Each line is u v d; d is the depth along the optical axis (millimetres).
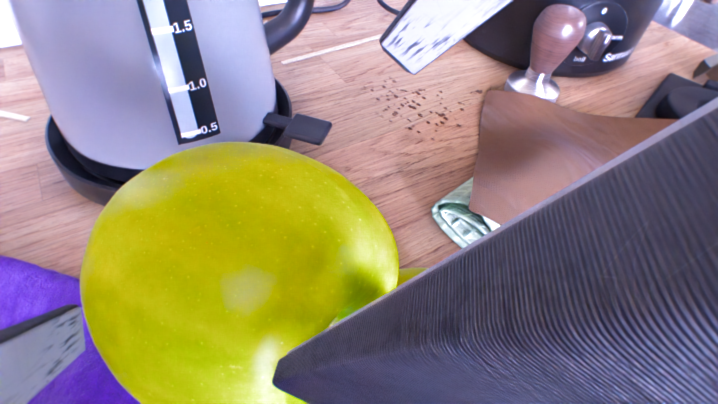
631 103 441
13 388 104
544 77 408
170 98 244
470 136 379
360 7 541
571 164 325
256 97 290
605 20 413
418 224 304
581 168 327
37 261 258
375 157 349
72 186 293
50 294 234
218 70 253
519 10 429
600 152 377
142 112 245
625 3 404
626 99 445
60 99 248
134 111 244
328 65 439
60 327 120
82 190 285
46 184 299
